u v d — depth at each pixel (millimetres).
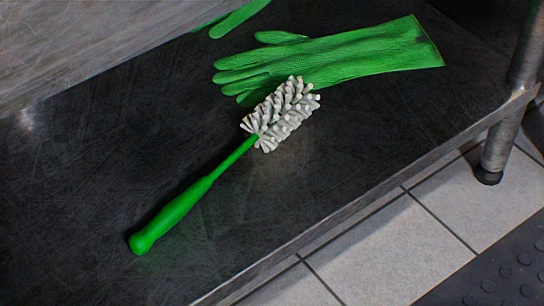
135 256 808
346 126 929
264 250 810
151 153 905
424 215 1082
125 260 805
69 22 420
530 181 1120
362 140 913
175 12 465
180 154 903
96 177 882
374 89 971
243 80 978
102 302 772
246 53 1009
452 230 1064
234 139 918
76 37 430
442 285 1004
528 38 908
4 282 790
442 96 960
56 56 429
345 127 928
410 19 1056
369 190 862
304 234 826
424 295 995
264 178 876
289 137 918
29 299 776
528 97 979
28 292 781
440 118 935
